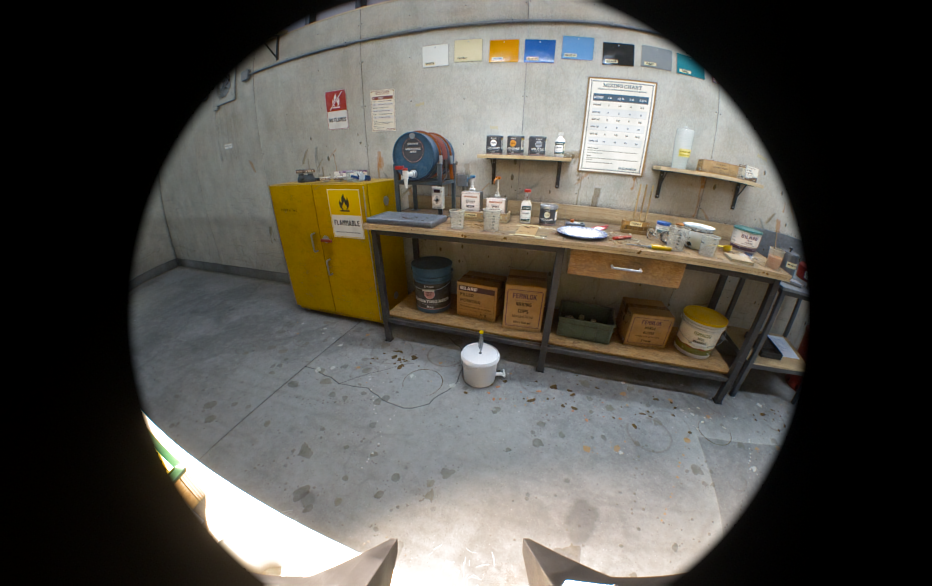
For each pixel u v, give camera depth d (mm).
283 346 2155
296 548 332
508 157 1806
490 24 1627
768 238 1654
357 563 80
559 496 1218
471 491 1242
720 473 1254
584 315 2093
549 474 1314
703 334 1654
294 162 2489
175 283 3233
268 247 3060
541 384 1855
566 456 1398
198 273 3522
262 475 1242
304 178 2141
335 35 1881
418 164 1784
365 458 1369
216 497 374
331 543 344
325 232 2132
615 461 1364
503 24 1609
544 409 1671
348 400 1701
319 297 2460
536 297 1873
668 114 1586
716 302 1915
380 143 2200
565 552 1013
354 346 2182
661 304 1889
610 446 1443
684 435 1481
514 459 1386
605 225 1841
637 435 1498
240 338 2228
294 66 2071
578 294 2298
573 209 1982
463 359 1769
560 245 1515
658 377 1913
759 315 1385
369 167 2318
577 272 1577
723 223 1758
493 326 2051
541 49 1622
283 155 2488
